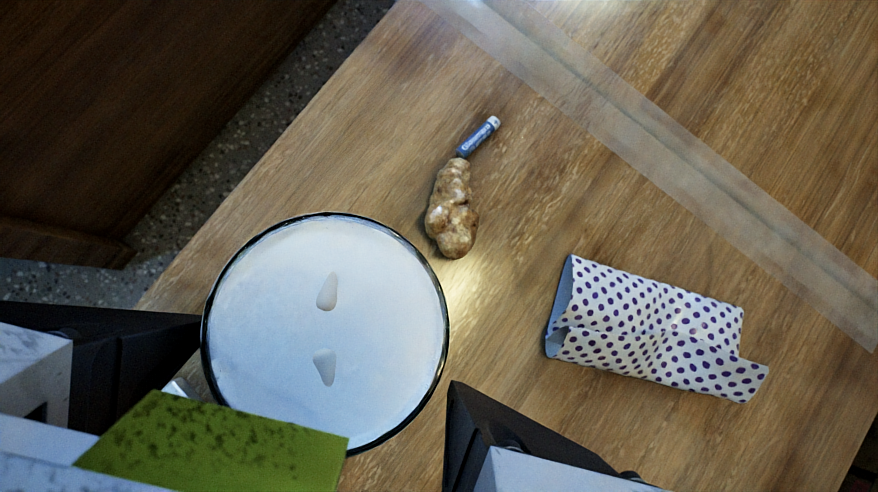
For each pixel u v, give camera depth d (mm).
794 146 407
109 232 1062
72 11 646
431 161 360
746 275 387
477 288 354
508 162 369
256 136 1204
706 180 391
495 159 368
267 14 1040
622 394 360
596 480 87
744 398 337
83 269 1112
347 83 358
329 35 1261
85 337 92
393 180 354
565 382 355
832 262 398
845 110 419
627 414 359
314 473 56
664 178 385
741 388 333
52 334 88
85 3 655
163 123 975
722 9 413
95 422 99
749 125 403
